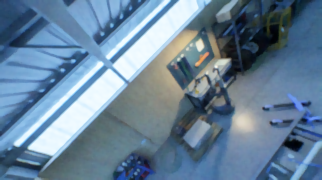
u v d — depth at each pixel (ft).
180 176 8.984
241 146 7.839
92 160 8.759
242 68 10.867
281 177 5.192
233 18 8.342
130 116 9.060
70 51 3.978
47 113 7.130
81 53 4.692
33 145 7.342
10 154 6.760
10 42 1.952
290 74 8.858
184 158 9.700
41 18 2.173
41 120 7.110
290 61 9.490
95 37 4.589
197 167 8.660
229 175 7.261
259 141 7.430
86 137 7.942
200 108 11.545
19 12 1.976
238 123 8.881
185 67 9.994
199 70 10.935
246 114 8.945
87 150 8.296
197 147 8.733
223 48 11.201
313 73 8.001
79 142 7.826
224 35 9.871
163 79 9.374
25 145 7.126
